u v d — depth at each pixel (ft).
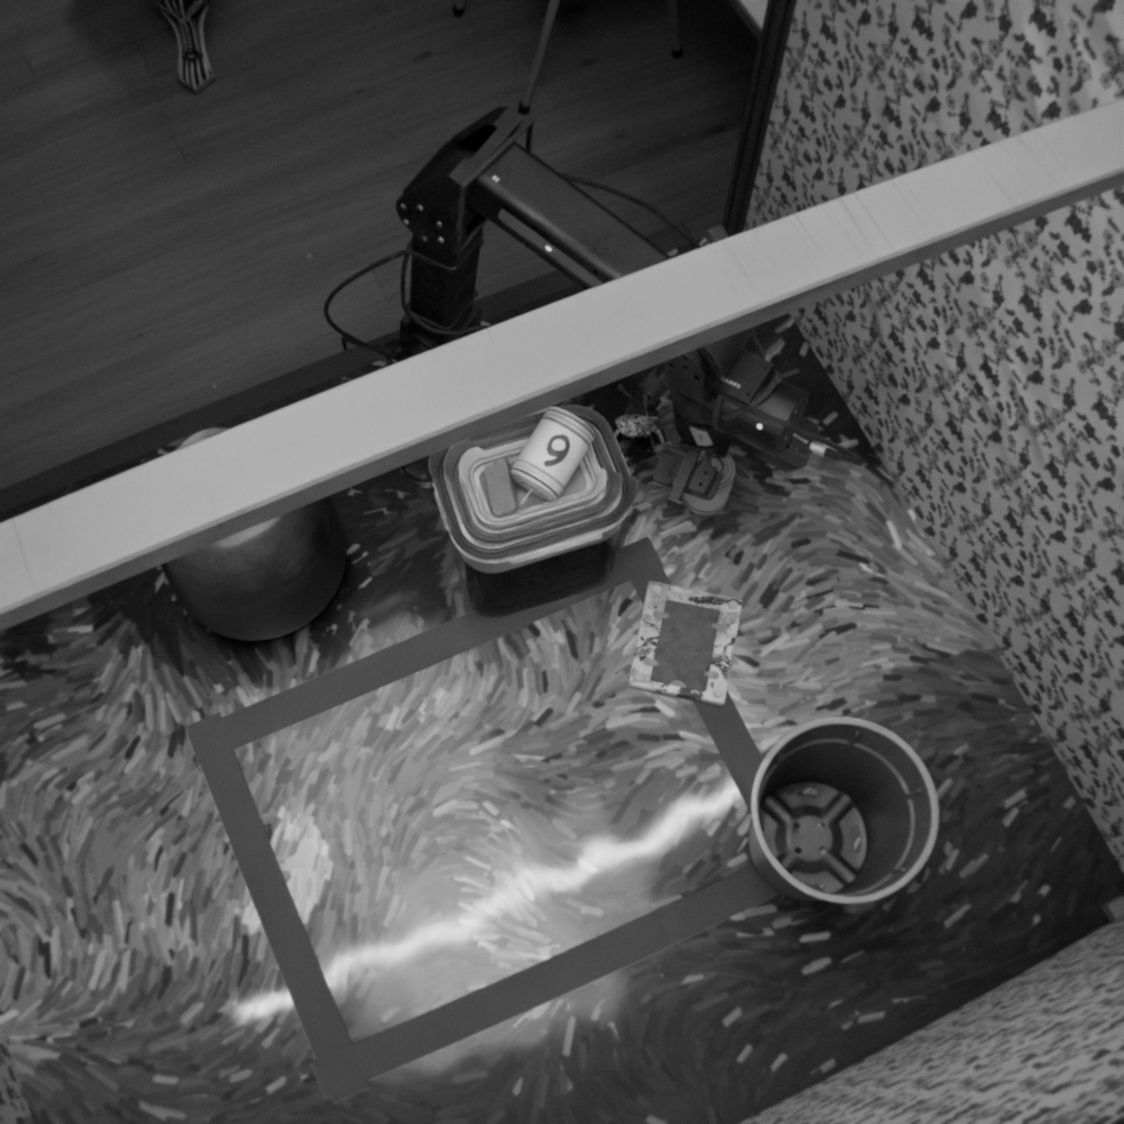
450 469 3.814
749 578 4.370
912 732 4.156
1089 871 3.968
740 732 4.158
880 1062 3.486
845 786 4.022
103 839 4.013
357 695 4.207
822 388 4.661
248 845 4.010
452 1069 3.746
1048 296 3.206
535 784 4.093
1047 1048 2.387
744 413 3.460
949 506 4.190
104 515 1.541
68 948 3.874
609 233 3.311
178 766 4.110
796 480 4.515
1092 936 3.793
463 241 3.583
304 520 3.808
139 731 4.155
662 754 4.131
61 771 4.099
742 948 3.888
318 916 3.926
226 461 1.570
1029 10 2.794
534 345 1.634
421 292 3.964
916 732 4.156
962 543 4.203
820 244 1.698
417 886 3.964
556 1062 3.755
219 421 4.617
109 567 1.519
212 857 3.995
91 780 4.089
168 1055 3.751
